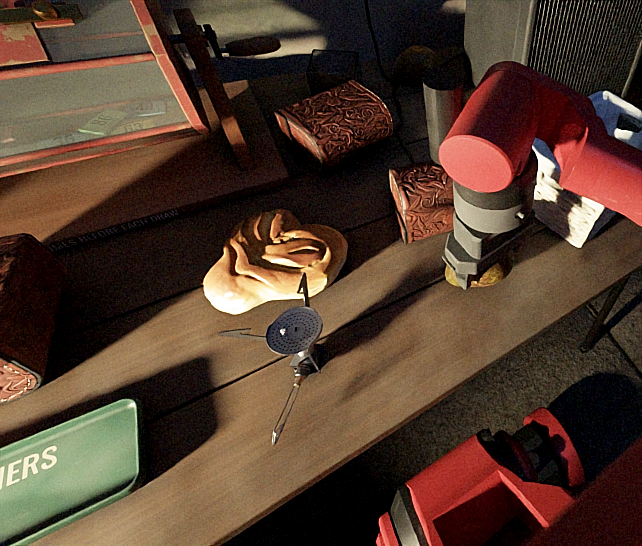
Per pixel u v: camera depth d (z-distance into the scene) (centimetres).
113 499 37.6
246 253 51.7
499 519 49.8
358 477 100.4
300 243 53.9
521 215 44.3
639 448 7.4
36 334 41.5
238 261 51.1
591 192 39.2
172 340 48.0
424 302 57.3
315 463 43.2
